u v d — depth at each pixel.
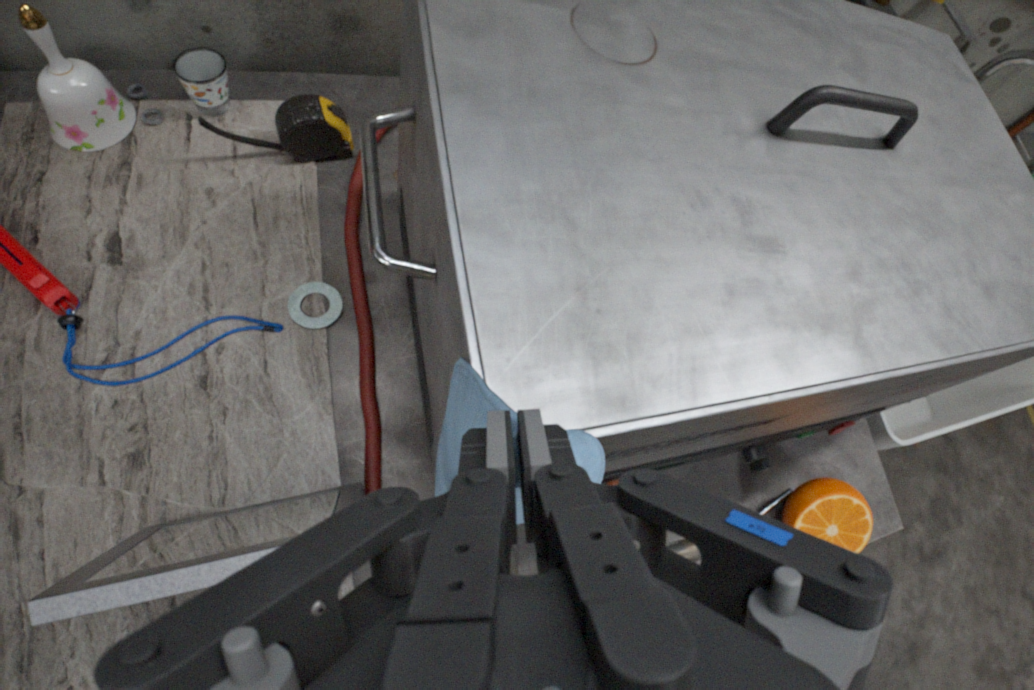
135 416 0.427
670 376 0.255
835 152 0.373
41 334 0.417
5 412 0.386
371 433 0.488
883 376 0.313
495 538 0.090
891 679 1.597
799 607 0.093
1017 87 1.013
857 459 0.707
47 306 0.408
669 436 0.303
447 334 0.285
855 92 0.337
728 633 0.079
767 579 0.097
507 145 0.269
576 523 0.095
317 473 0.468
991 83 0.983
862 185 0.371
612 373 0.244
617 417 0.237
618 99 0.311
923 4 0.753
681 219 0.294
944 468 2.012
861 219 0.356
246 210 0.527
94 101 0.456
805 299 0.307
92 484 0.396
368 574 0.457
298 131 0.523
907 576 1.763
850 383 0.301
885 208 0.372
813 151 0.364
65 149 0.475
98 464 0.403
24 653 0.338
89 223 0.463
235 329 0.481
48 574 0.362
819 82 0.402
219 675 0.070
